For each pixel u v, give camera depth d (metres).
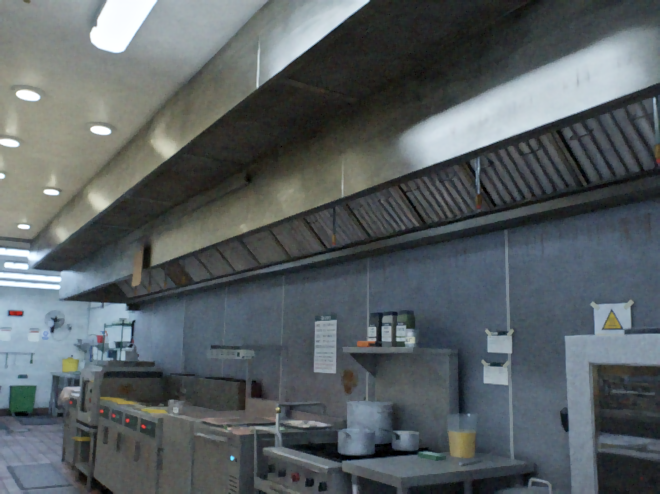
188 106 3.037
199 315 6.423
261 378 5.088
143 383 6.403
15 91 3.217
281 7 2.261
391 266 3.794
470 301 3.203
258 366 5.158
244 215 3.303
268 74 2.283
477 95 1.915
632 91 1.474
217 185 3.684
